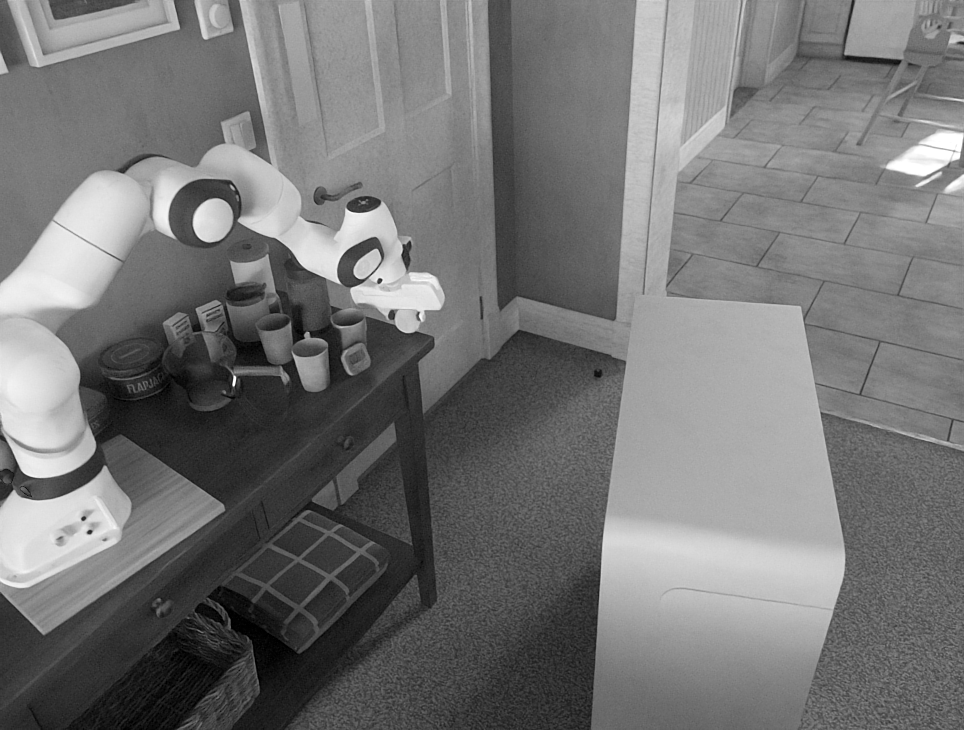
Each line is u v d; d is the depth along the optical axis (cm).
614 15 265.6
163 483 146.9
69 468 128.8
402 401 189.0
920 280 371.9
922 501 259.7
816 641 138.6
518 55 289.9
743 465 147.2
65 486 129.1
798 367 170.9
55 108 155.0
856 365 320.8
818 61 659.0
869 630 221.6
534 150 305.9
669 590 139.5
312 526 220.6
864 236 409.5
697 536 134.6
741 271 385.8
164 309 188.9
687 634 144.6
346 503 269.4
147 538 136.0
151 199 125.6
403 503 268.3
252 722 184.8
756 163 492.6
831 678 210.3
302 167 215.6
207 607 211.7
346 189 224.7
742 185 467.1
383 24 228.2
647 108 274.0
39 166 155.3
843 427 290.6
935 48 462.4
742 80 611.8
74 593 127.1
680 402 162.9
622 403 163.4
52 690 124.7
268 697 189.8
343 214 234.9
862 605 228.2
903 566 238.9
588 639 222.6
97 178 119.8
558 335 342.6
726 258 397.0
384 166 245.4
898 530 250.2
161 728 184.7
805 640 139.0
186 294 193.2
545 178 309.6
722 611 139.5
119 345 173.6
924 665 212.5
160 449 157.3
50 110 154.3
